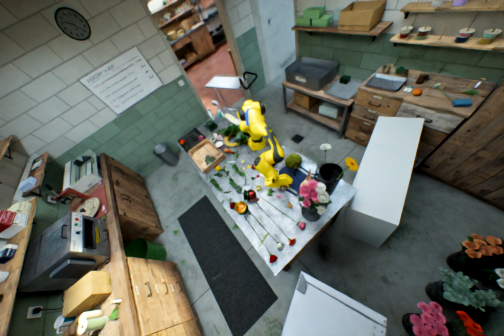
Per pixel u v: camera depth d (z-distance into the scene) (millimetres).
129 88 2498
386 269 1644
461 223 1670
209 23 5877
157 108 2896
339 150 2515
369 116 2016
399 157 1433
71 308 1242
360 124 2186
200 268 2157
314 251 1900
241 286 1913
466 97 1439
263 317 1712
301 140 2834
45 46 1858
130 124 2784
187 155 2089
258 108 1188
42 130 2206
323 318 983
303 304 1042
